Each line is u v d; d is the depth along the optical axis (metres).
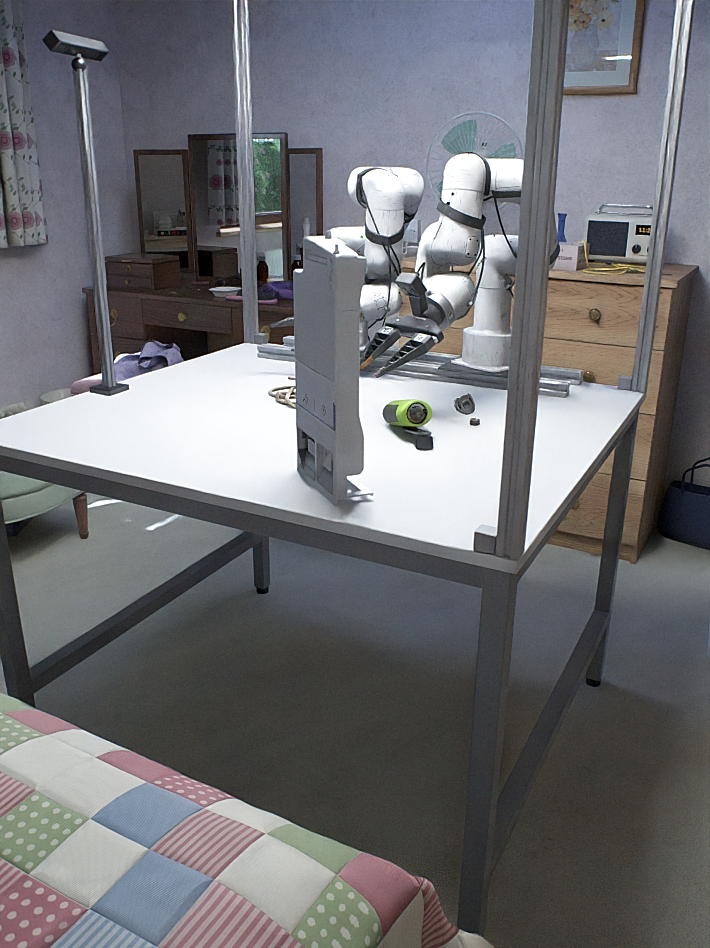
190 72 3.410
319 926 0.738
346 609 2.389
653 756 1.794
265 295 3.135
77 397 1.701
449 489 1.233
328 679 2.063
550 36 0.806
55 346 3.566
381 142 3.104
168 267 3.460
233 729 1.875
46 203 3.384
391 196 1.658
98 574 2.577
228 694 2.000
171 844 0.796
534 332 0.911
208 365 1.976
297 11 3.099
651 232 1.660
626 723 1.902
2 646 1.625
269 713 1.932
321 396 1.156
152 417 1.570
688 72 2.539
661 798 1.672
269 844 0.808
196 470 1.301
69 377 3.668
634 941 1.355
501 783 1.715
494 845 1.276
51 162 3.366
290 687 2.030
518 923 1.390
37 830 0.811
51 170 3.374
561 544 2.788
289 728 1.881
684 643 2.225
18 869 0.766
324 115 3.181
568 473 1.301
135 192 3.749
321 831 1.587
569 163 2.800
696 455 2.901
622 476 1.834
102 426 1.515
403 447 1.414
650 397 2.459
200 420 1.554
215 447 1.407
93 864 0.771
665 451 2.839
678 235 2.704
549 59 0.813
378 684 2.044
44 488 2.539
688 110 2.573
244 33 1.946
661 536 2.873
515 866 1.508
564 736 1.859
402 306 2.764
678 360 2.718
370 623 2.317
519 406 0.954
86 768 0.905
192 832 0.815
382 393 1.745
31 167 3.110
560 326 2.525
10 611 1.599
